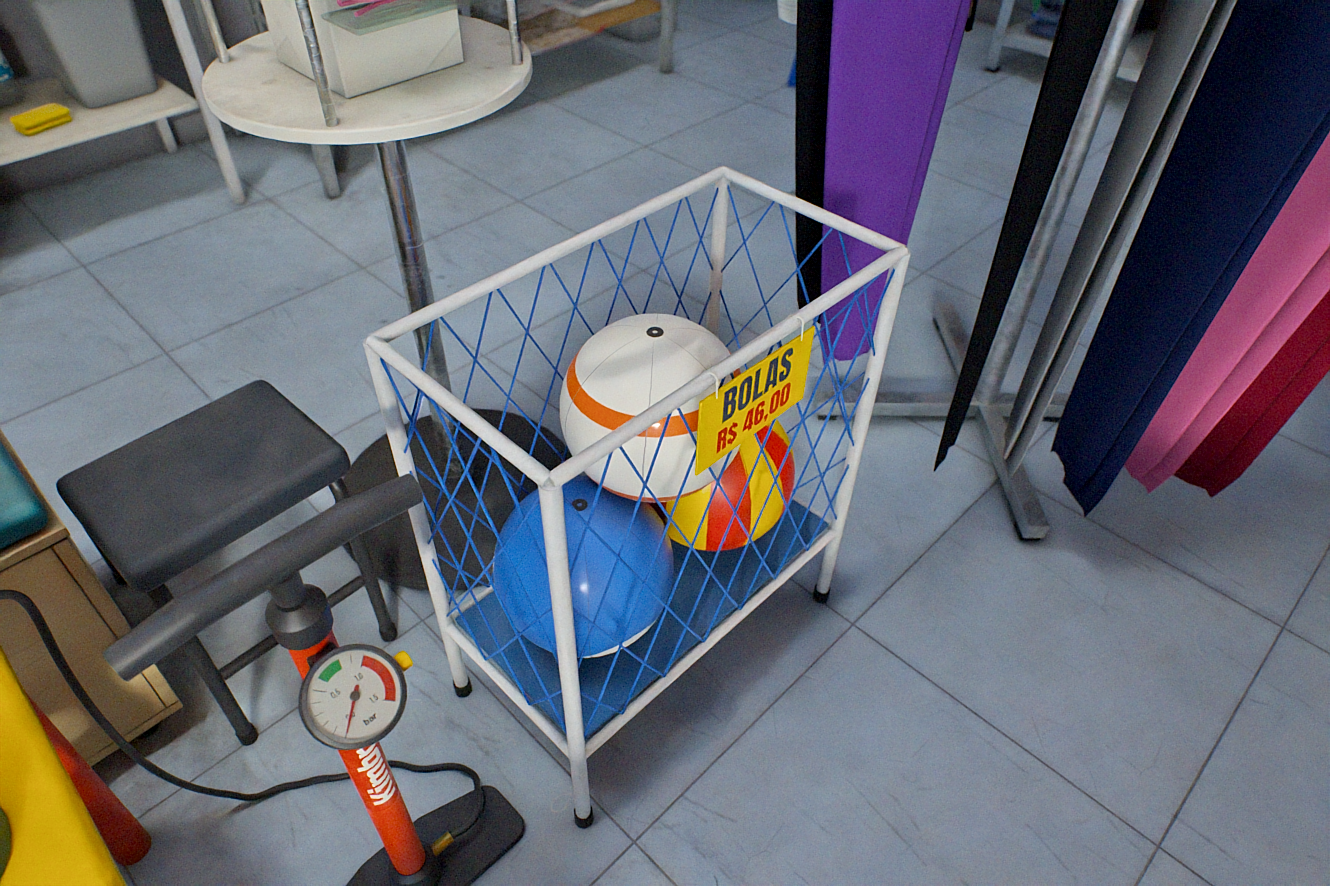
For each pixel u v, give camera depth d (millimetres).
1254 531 1430
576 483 984
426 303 1193
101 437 1575
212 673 1041
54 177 2262
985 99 2703
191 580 1344
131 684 1056
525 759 1138
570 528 932
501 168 2347
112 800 977
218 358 1743
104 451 1549
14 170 2193
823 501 1472
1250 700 1206
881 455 1554
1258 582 1354
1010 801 1101
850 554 1389
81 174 2303
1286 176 841
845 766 1133
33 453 1544
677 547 1178
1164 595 1335
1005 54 2982
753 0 3382
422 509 948
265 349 1765
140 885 1022
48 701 985
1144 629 1290
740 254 2039
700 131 2523
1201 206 954
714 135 2504
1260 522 1444
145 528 922
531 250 2046
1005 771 1130
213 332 1806
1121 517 1450
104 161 2326
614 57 2939
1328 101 784
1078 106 984
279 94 919
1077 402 1229
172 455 1001
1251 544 1410
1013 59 2948
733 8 3312
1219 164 924
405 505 673
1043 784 1118
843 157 1144
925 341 1799
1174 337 1013
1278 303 1008
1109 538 1417
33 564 891
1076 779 1123
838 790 1110
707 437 792
